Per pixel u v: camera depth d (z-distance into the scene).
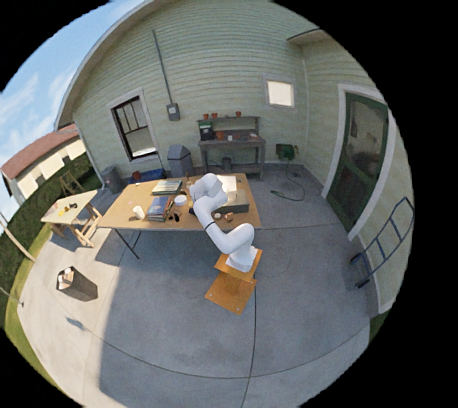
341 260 0.894
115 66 1.397
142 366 0.620
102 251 1.847
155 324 0.999
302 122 1.748
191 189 0.796
